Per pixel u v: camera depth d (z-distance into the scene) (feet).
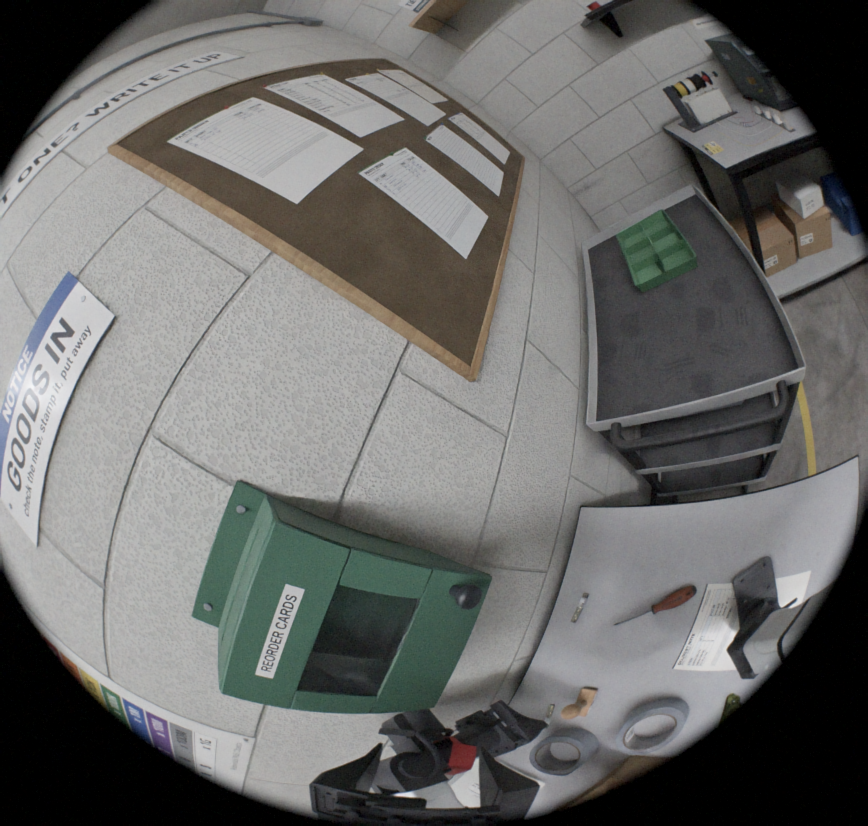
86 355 0.487
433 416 1.200
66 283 0.426
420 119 1.823
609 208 3.729
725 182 2.009
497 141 2.611
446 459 1.181
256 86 1.018
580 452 1.796
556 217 2.829
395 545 0.840
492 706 0.651
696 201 1.479
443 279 1.386
